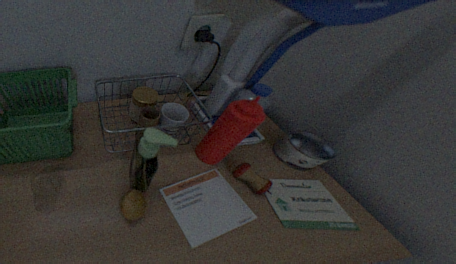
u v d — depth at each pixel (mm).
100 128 488
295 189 357
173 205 347
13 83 484
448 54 255
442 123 264
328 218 322
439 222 274
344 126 366
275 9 407
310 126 421
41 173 405
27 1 345
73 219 339
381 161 323
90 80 504
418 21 275
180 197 356
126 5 369
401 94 296
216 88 443
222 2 384
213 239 310
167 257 296
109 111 531
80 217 341
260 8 402
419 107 281
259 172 388
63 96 493
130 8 374
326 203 338
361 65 335
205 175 385
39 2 349
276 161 404
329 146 369
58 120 512
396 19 294
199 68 512
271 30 317
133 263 292
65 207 354
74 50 431
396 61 298
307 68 416
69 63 456
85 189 377
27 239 320
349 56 349
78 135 475
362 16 228
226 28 430
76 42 417
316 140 387
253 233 314
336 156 382
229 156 417
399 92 298
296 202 341
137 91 455
